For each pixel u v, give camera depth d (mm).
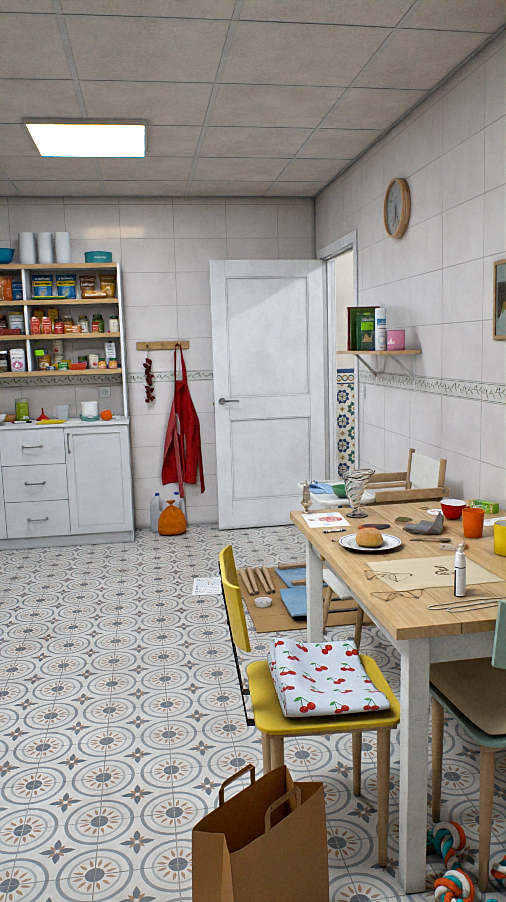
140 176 4617
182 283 5358
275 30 2519
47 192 4985
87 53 2666
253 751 2440
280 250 5440
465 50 2730
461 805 2114
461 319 3034
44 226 5143
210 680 2977
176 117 3454
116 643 3381
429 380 3413
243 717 2670
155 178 4684
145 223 5253
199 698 2825
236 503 5421
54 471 4993
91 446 5018
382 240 3965
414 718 1701
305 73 2934
